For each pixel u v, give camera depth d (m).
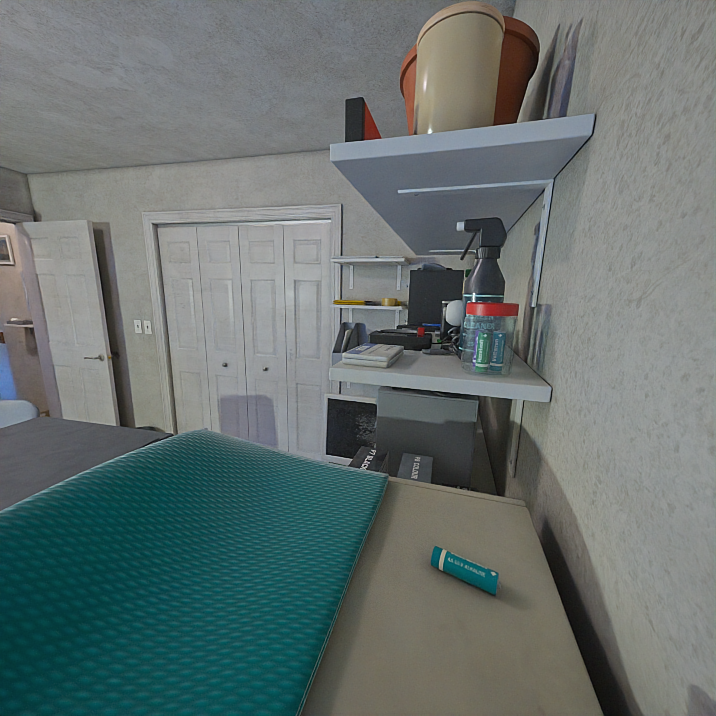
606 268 0.252
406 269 2.109
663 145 0.196
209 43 1.246
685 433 0.158
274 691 0.172
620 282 0.229
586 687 0.187
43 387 3.650
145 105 1.678
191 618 0.211
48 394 3.060
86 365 2.834
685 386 0.161
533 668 0.195
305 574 0.240
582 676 0.192
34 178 2.805
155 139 2.049
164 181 2.475
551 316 0.376
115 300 2.822
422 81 0.377
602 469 0.234
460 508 0.333
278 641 0.195
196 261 2.565
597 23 0.323
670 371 0.172
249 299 2.500
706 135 0.163
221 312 2.593
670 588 0.162
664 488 0.170
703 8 0.176
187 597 0.224
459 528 0.304
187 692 0.173
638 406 0.197
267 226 2.348
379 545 0.282
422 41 0.373
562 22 0.453
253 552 0.264
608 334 0.240
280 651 0.190
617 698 0.202
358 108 0.370
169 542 0.254
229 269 2.499
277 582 0.234
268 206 2.286
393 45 1.225
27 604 0.191
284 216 2.260
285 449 2.668
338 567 0.246
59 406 3.049
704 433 0.147
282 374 2.544
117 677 0.180
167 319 2.748
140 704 0.170
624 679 0.195
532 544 0.288
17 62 1.414
